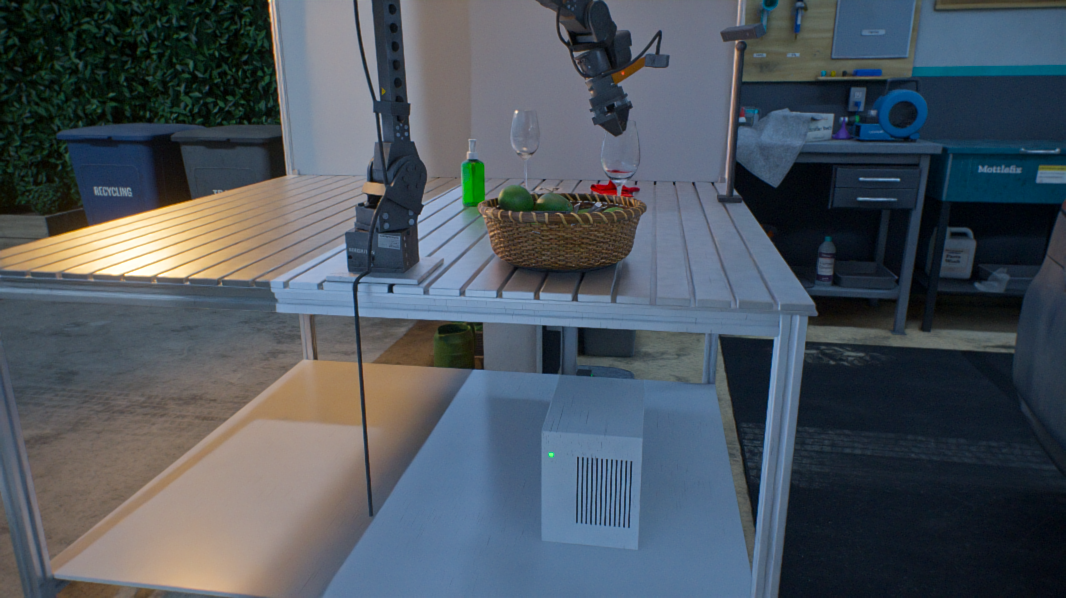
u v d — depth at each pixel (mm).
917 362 3230
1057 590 1805
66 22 5829
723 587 1468
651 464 1933
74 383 3054
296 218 1733
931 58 3735
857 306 4030
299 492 1809
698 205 1888
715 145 2271
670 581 1486
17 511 1439
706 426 2142
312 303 1219
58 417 2749
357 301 1153
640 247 1426
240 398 2902
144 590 1820
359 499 1778
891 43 3718
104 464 2413
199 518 1706
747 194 4080
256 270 1265
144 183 3905
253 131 3721
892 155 3385
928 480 2291
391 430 2124
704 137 2270
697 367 3192
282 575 1509
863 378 3061
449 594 1451
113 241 1494
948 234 3718
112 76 5948
